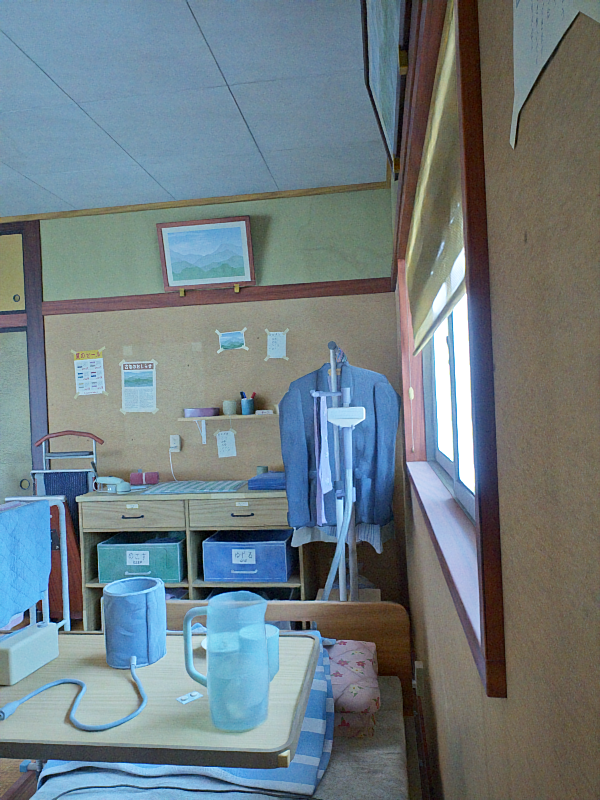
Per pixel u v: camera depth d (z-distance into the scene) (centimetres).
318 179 319.1
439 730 138.5
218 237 331.9
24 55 197.8
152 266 346.9
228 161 290.7
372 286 327.3
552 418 35.8
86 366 352.9
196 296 341.1
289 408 253.6
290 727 84.7
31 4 173.4
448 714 113.6
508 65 43.2
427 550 153.5
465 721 86.7
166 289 342.1
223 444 341.6
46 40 190.4
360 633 181.6
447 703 114.7
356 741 144.2
